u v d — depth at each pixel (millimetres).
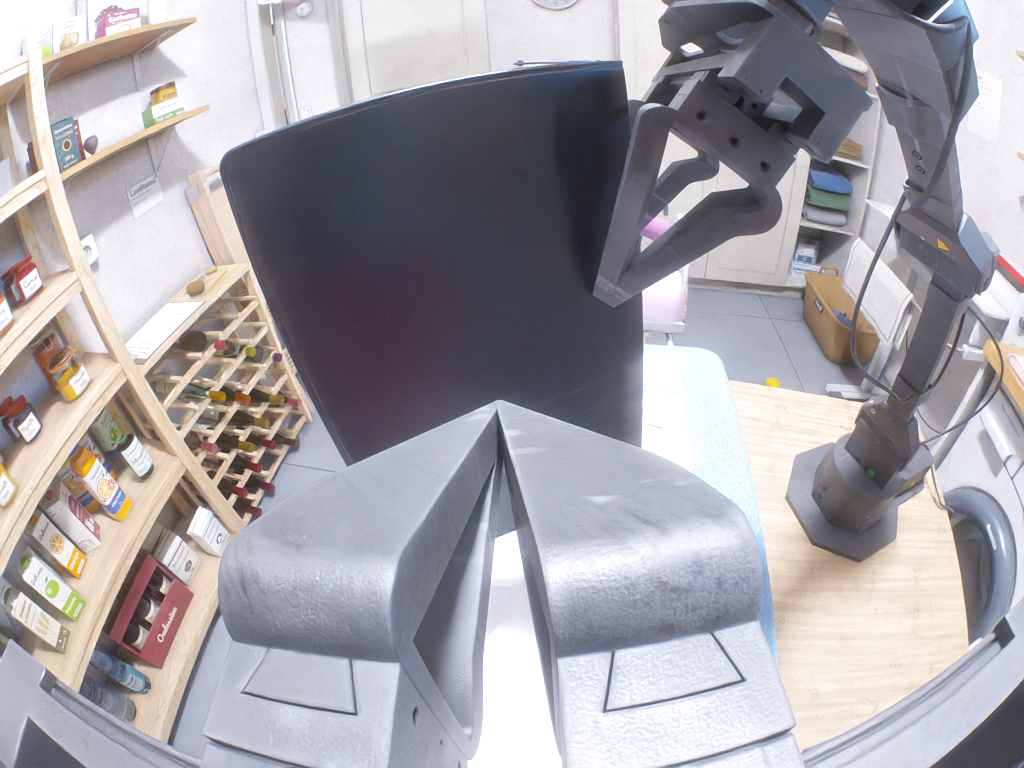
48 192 495
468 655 63
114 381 782
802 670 371
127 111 846
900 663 329
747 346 2043
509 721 246
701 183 2025
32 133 396
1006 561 430
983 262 192
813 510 527
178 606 995
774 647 263
